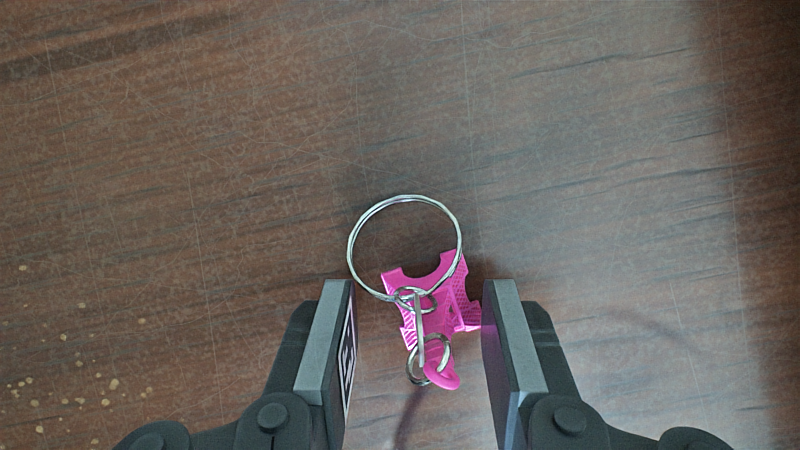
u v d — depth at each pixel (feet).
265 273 0.430
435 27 0.399
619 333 0.422
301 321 0.353
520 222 0.415
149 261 0.433
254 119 0.414
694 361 0.422
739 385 0.423
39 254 0.436
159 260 0.432
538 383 0.279
